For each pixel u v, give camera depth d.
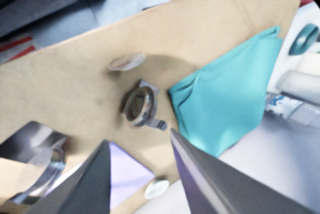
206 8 0.206
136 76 0.212
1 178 0.200
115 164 0.293
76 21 0.721
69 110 0.191
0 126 0.164
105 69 0.184
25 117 0.171
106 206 0.070
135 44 0.185
